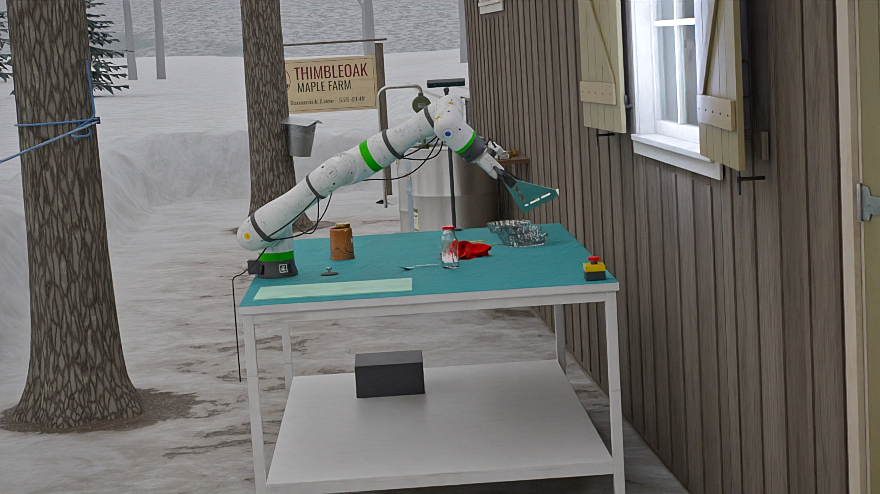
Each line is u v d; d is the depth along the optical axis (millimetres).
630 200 6555
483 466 5561
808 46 4078
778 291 4478
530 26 9122
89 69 7636
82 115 7568
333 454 5846
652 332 6267
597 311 7540
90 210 7622
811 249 4171
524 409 6368
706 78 4792
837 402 4044
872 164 3649
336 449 5916
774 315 4560
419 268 6061
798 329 4336
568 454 5652
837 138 3891
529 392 6664
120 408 7673
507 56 10301
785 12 4254
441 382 6959
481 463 5602
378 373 6734
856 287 3776
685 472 5842
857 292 3778
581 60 6833
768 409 4691
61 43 7481
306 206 5793
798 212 4262
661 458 6292
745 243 4818
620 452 5535
